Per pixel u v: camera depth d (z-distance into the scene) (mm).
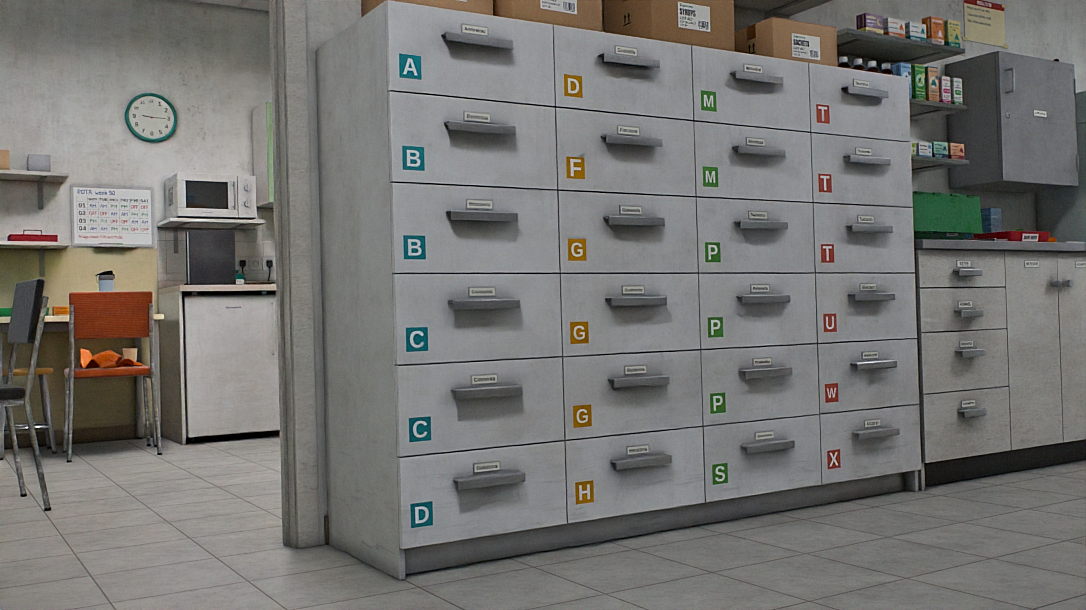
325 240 3028
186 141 6367
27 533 3346
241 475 4518
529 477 2790
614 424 2942
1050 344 4056
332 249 2979
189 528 3353
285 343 3048
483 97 2745
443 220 2673
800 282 3345
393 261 2604
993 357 3864
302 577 2659
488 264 2740
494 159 2758
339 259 2931
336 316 2960
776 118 3307
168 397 6047
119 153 6160
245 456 5176
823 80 3425
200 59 6424
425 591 2486
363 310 2781
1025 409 3960
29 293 3850
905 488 3677
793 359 3320
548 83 2854
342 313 2918
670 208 3070
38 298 3782
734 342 3189
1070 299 4135
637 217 2964
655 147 3046
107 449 5653
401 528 2591
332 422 3004
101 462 5101
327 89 2991
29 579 2721
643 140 2983
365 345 2773
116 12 6172
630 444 2970
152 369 5379
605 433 2925
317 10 3083
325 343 3044
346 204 2876
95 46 6105
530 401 2798
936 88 4233
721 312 3164
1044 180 4535
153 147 6264
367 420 2770
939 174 4580
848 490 3526
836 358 3423
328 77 2982
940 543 2838
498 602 2371
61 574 2767
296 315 3014
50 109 5969
